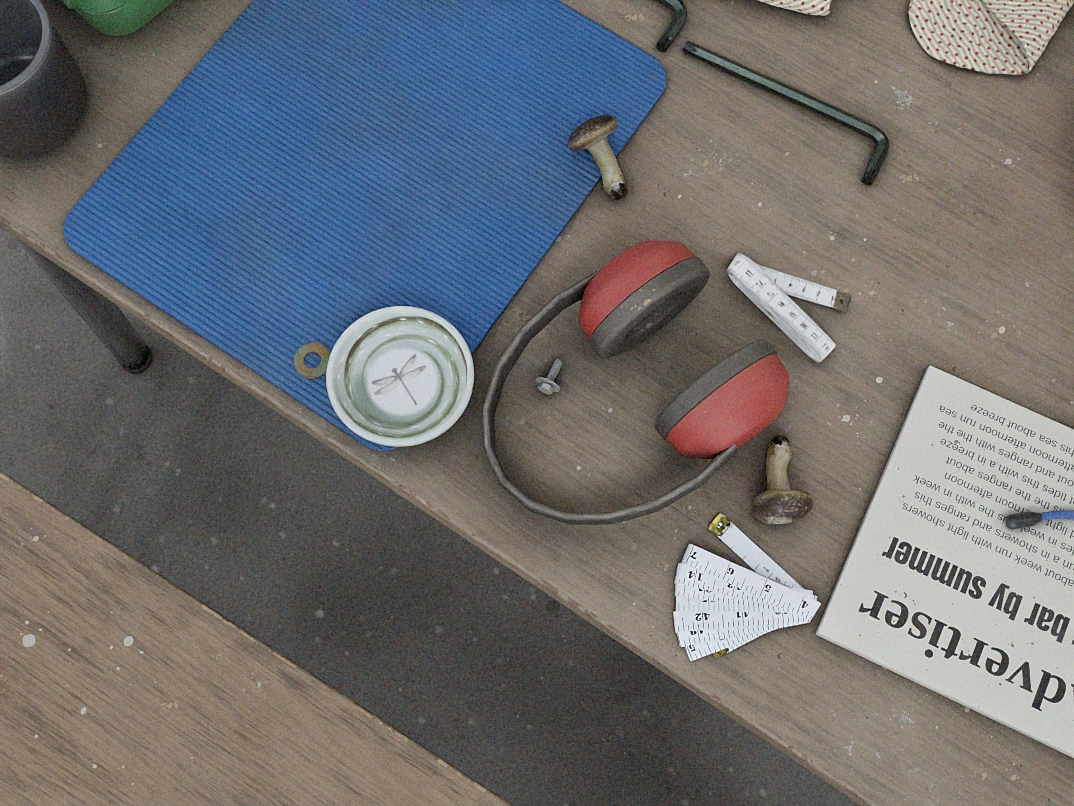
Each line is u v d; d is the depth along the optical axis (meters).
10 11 0.915
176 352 1.687
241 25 0.978
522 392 0.901
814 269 0.933
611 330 0.855
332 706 1.114
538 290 0.924
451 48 0.975
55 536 1.153
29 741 1.101
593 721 1.559
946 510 0.874
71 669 1.119
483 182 0.943
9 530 1.154
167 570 1.603
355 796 1.093
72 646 1.125
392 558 1.613
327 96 0.961
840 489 0.885
